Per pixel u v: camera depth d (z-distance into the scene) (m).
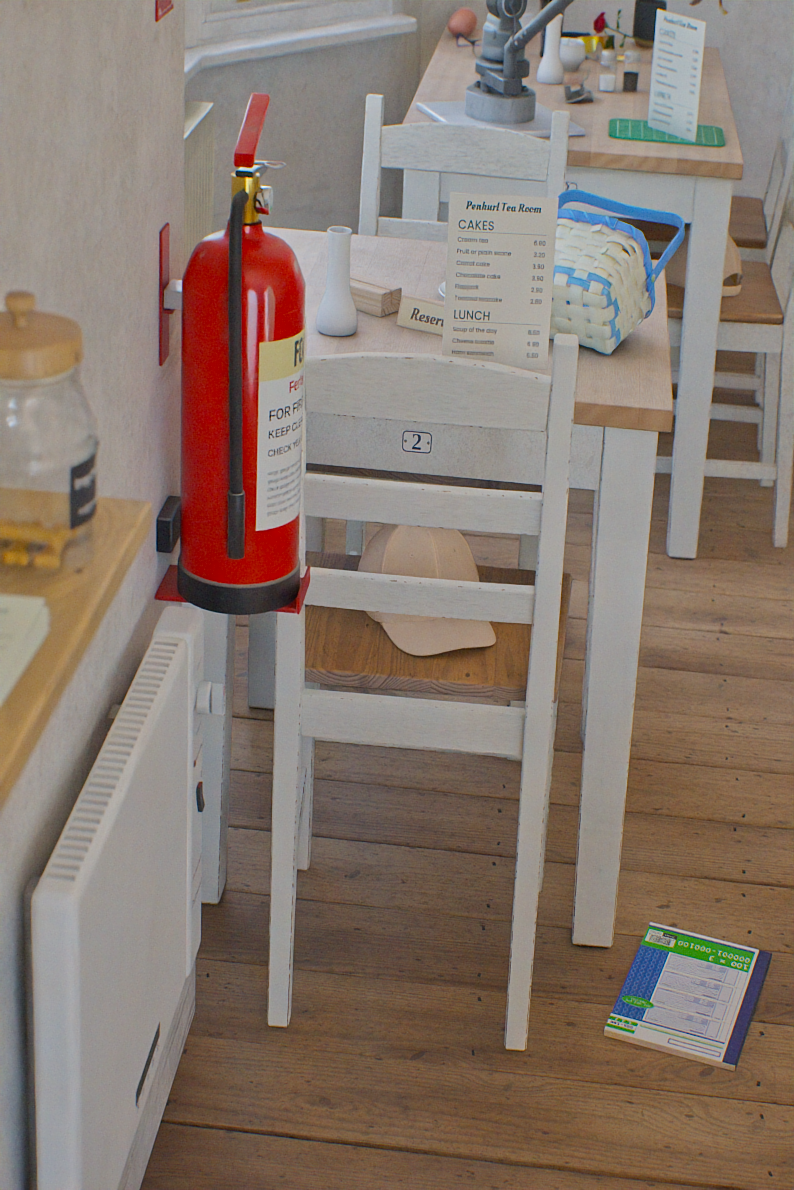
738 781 3.533
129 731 2.120
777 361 4.647
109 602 1.547
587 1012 2.925
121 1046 2.098
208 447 2.377
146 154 2.252
